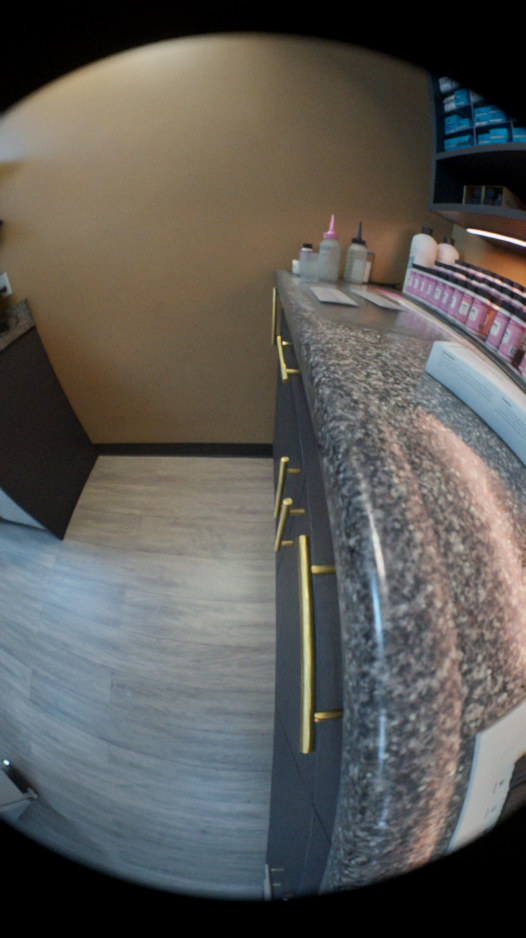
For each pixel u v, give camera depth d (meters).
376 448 0.121
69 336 0.767
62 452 1.014
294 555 0.439
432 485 0.107
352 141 0.230
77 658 0.644
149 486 1.215
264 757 0.454
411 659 0.057
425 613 0.068
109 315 0.728
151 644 0.738
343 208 0.440
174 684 0.643
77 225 0.421
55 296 0.616
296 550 0.420
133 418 1.141
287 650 0.426
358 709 0.058
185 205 0.449
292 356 0.505
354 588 0.088
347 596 0.095
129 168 0.301
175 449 1.309
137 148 0.243
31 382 0.749
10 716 0.318
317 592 0.253
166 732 0.504
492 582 0.070
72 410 1.070
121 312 0.726
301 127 0.216
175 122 0.184
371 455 0.118
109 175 0.302
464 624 0.062
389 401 0.152
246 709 0.592
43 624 0.703
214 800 0.298
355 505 0.105
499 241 0.210
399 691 0.051
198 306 0.736
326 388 0.160
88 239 0.477
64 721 0.427
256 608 0.851
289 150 0.295
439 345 0.162
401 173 0.282
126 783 0.292
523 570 0.069
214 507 1.141
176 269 0.625
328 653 0.183
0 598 0.719
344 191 0.391
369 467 0.113
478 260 0.350
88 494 1.174
